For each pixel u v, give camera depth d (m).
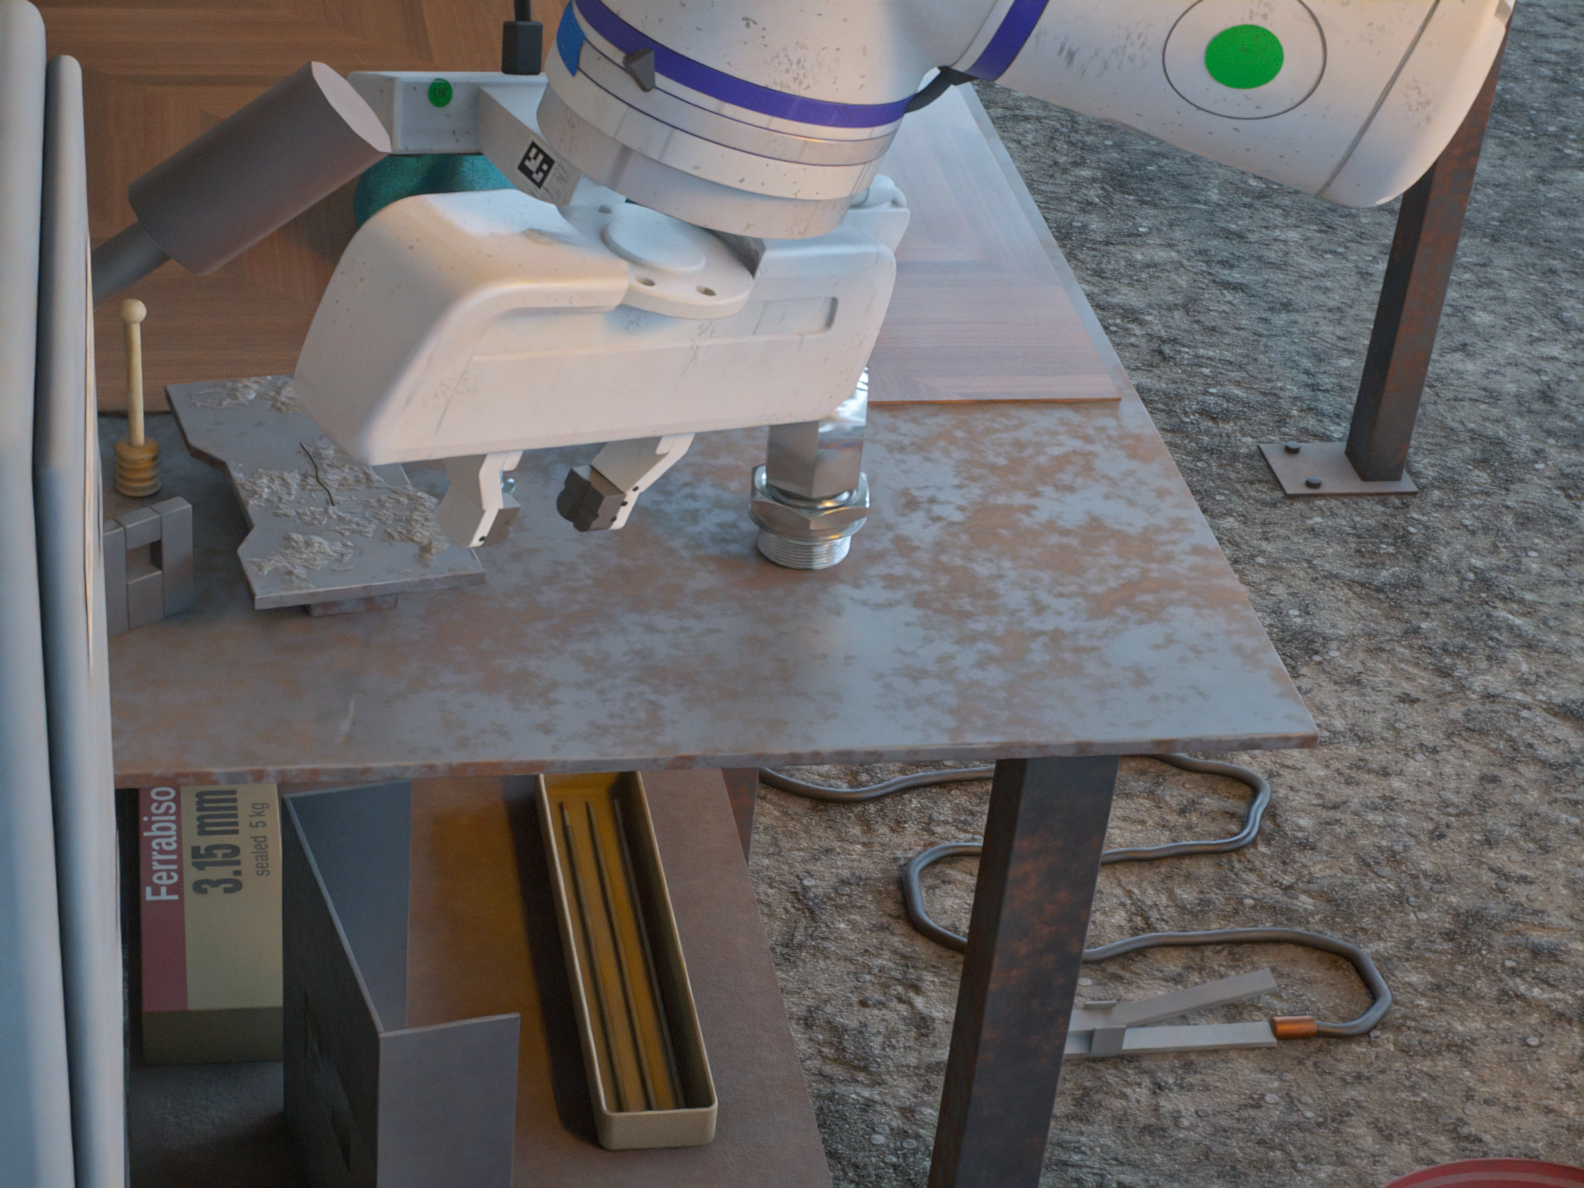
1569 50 4.211
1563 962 2.582
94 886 0.521
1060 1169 2.332
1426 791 2.768
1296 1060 2.455
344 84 0.643
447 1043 1.726
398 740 1.403
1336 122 0.899
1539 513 3.185
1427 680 2.915
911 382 1.706
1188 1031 2.465
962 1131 1.655
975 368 1.725
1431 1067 2.460
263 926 2.109
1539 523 3.169
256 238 0.643
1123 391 1.722
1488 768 2.805
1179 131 0.917
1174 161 3.822
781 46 0.894
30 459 0.471
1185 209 3.713
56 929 0.519
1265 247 3.645
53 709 0.497
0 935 0.511
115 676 1.428
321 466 1.522
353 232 1.803
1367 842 2.699
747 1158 2.029
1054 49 0.895
